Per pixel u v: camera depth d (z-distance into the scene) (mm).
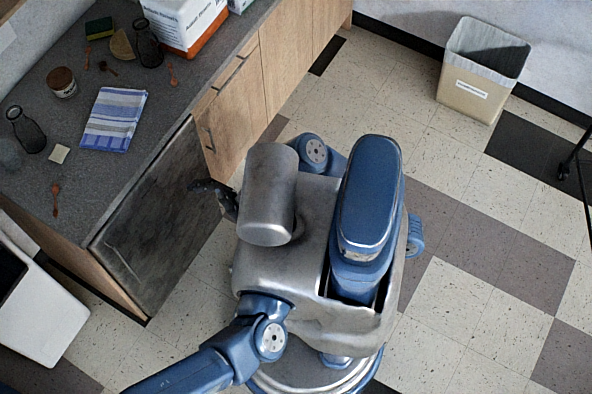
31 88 1928
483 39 2719
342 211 1127
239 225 1196
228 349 1262
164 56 1966
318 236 1357
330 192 1412
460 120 2893
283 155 1247
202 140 2174
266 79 2453
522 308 2437
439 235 2611
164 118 1846
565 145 2810
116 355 2401
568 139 2826
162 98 1883
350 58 3093
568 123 2871
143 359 2391
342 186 1155
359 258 1149
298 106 2957
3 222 2216
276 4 2094
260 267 1341
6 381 2348
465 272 2525
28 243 2430
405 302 2474
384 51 3110
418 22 2938
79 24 2058
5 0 1401
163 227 2115
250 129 2554
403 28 3034
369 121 2903
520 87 2895
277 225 1176
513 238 2590
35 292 1999
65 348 2379
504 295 2469
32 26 1891
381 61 3079
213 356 1254
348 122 2904
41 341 2175
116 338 2435
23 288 1920
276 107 2716
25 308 1981
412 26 2986
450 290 2490
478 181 2731
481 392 2281
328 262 1602
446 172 2758
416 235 1784
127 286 2064
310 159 1550
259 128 2646
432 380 2315
